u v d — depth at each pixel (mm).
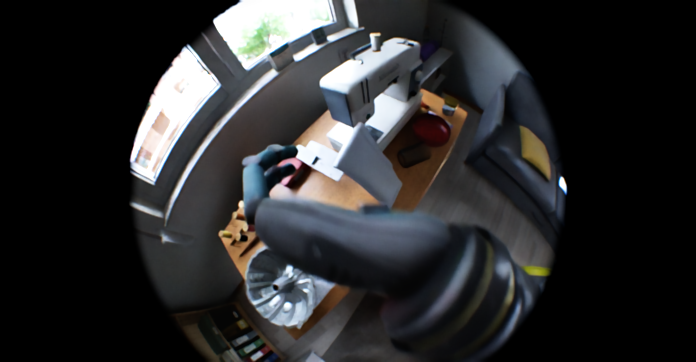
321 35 493
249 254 508
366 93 310
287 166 120
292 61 495
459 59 1000
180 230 472
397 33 768
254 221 63
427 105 579
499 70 736
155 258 344
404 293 55
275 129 682
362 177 363
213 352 525
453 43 882
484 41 607
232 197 688
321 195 530
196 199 505
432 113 548
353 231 52
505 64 625
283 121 689
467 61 950
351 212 60
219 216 667
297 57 508
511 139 741
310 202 59
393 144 545
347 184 526
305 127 831
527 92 521
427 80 968
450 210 1103
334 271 51
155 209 340
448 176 1193
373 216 58
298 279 437
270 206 59
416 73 389
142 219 259
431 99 592
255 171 81
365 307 990
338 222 54
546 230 638
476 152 949
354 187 518
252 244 519
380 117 491
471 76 1064
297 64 506
